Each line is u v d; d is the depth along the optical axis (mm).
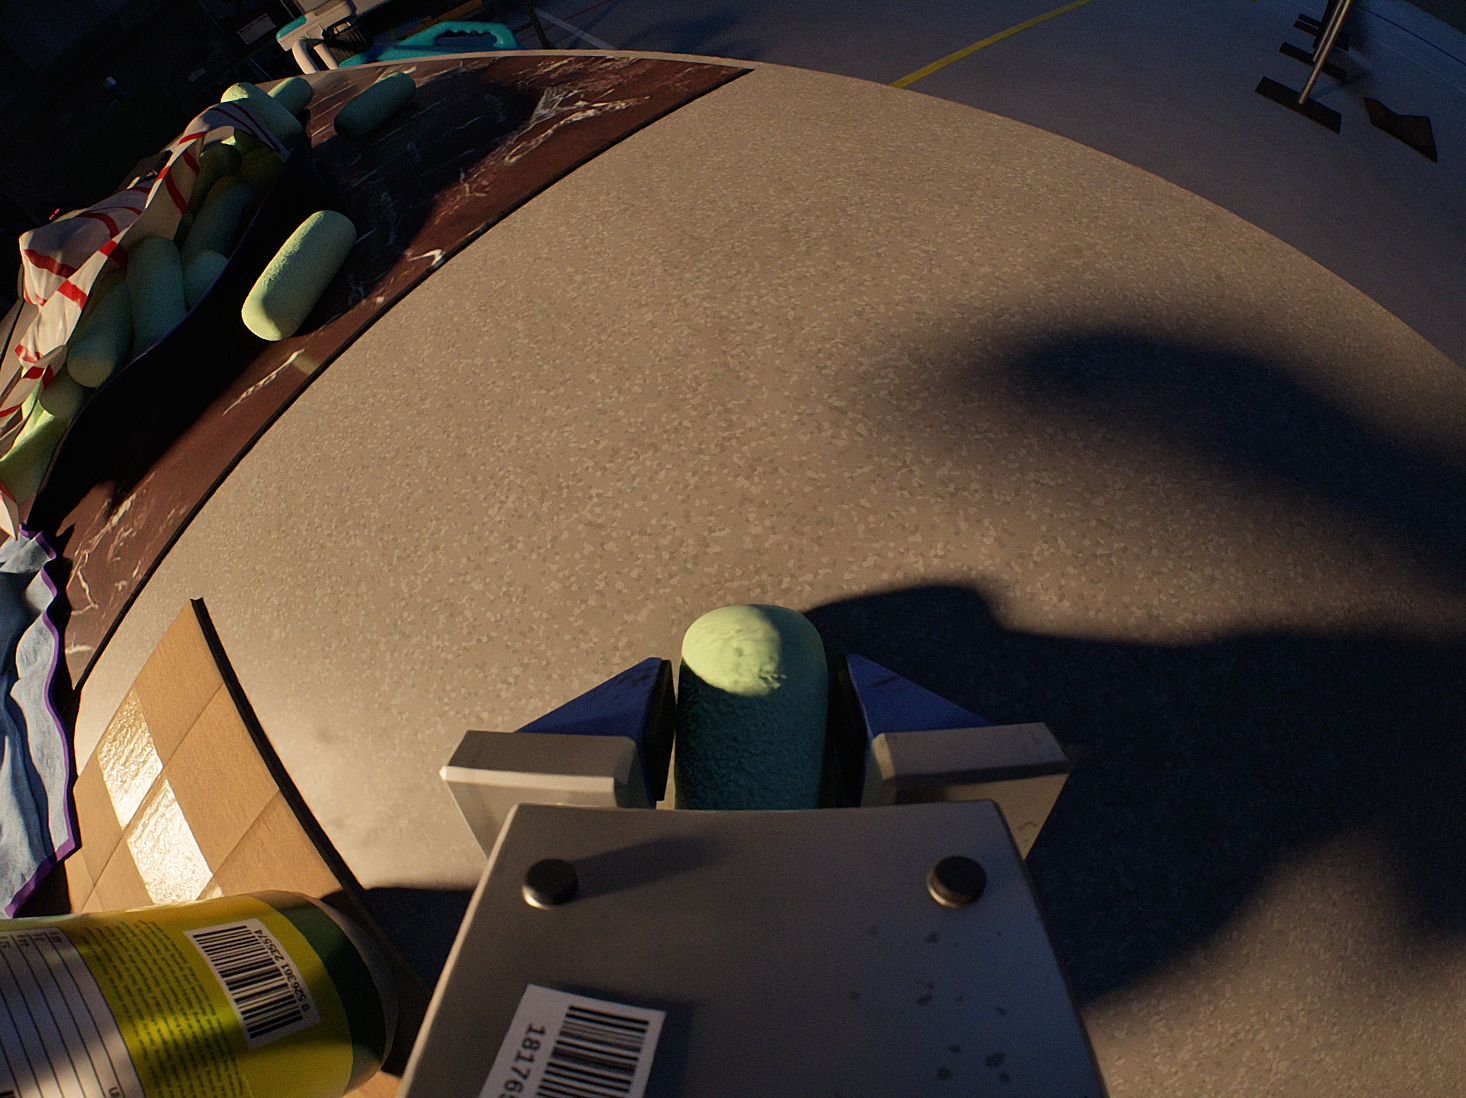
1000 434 145
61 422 215
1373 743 94
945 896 51
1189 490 129
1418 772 86
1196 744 108
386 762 145
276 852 138
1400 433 116
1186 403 137
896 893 53
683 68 257
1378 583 106
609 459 165
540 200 226
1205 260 153
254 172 267
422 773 142
